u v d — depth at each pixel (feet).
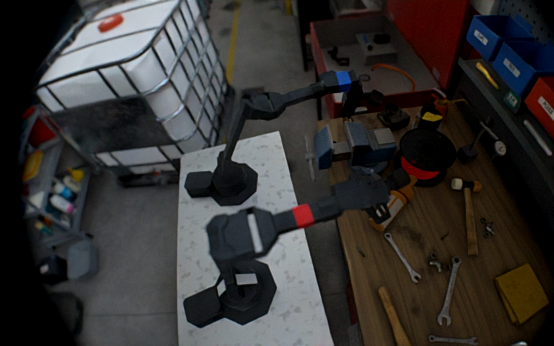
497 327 2.157
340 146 3.151
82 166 7.085
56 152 5.788
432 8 3.637
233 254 1.471
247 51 10.784
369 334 2.278
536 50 2.162
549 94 1.720
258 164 3.621
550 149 2.165
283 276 2.728
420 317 2.311
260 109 2.422
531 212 2.629
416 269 2.571
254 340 2.392
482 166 3.189
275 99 2.567
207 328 2.479
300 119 8.125
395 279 2.537
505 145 2.477
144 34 4.557
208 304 2.455
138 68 4.214
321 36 5.898
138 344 4.807
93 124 4.905
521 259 2.484
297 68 9.716
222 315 2.519
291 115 8.265
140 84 4.384
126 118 4.859
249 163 3.645
